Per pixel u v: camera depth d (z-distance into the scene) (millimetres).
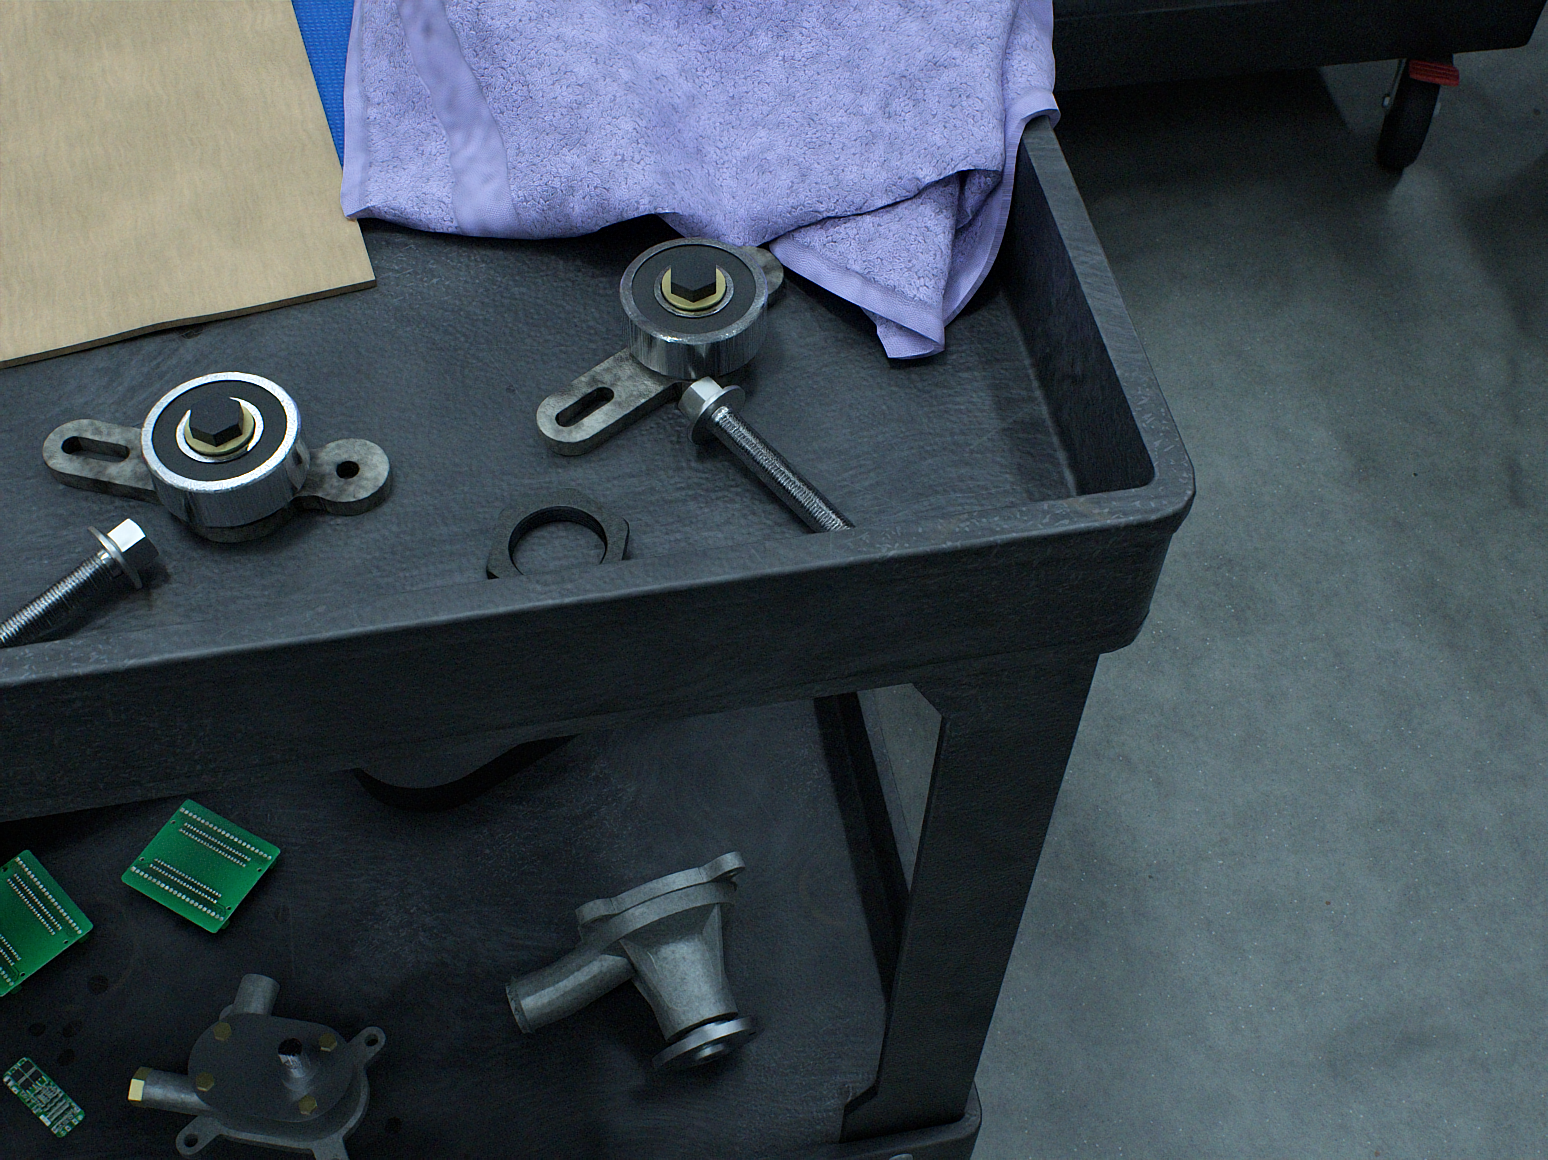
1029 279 722
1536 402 1760
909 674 659
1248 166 1944
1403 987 1412
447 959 1220
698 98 771
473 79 762
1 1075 1168
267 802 1285
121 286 736
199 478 647
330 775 1298
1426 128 1861
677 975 1143
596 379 711
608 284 751
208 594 659
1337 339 1803
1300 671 1578
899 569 600
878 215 729
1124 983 1410
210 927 1218
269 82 810
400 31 782
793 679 647
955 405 717
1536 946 1434
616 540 666
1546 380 1777
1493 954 1430
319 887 1248
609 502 686
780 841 1275
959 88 706
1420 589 1630
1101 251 676
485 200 752
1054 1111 1351
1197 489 1691
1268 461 1712
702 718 1331
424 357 726
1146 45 1737
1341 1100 1360
